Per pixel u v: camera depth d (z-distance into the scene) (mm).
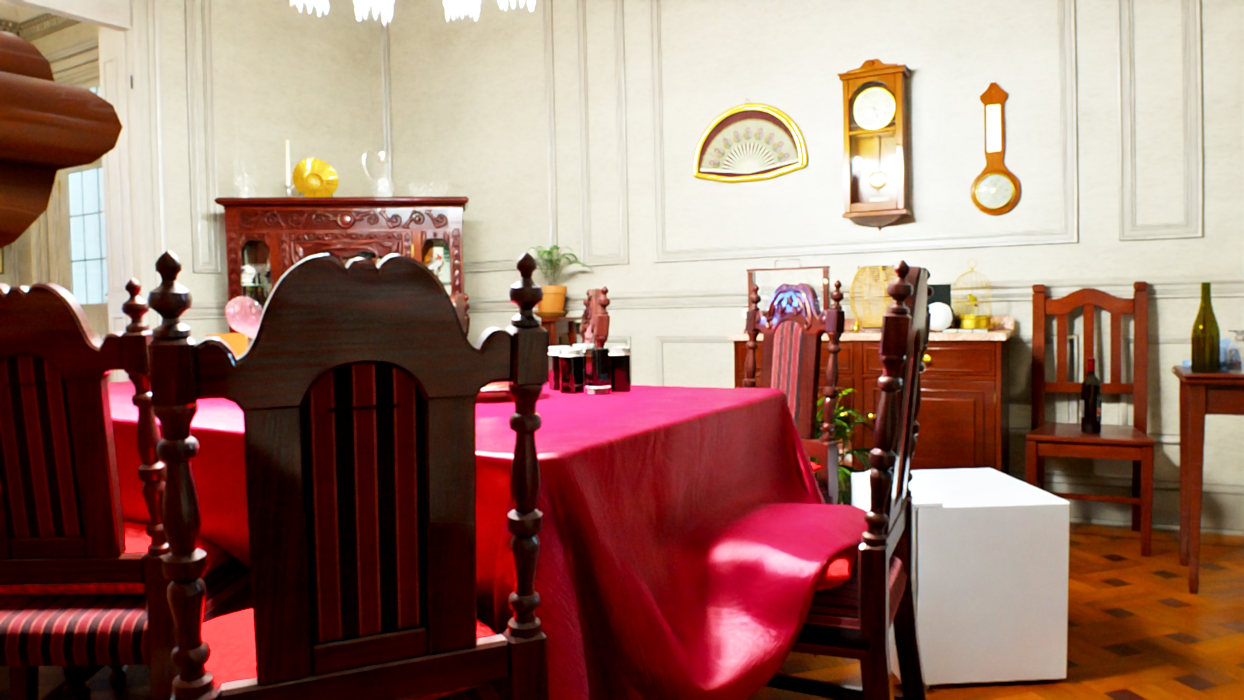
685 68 4562
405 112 5537
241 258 4417
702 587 1563
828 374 2567
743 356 3976
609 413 1791
